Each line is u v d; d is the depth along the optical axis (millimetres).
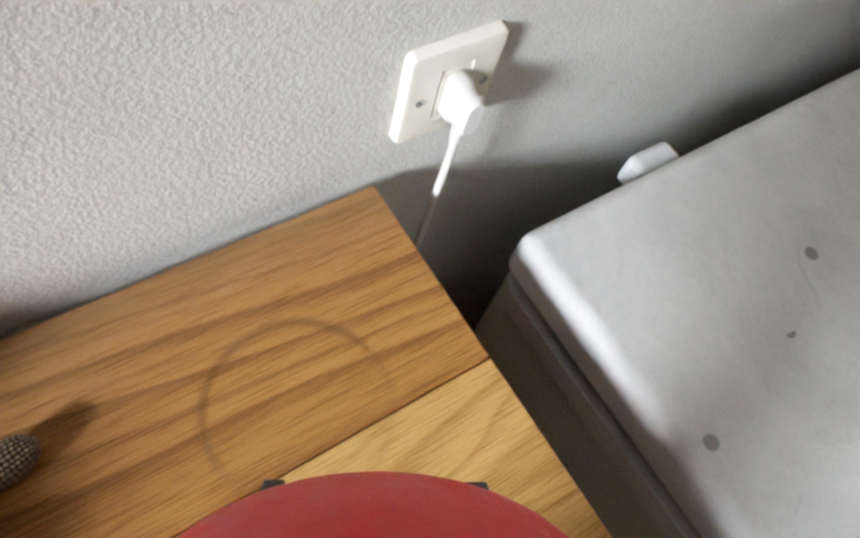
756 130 622
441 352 438
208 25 303
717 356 508
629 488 547
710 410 487
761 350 517
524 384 628
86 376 393
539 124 587
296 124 399
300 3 322
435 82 425
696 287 532
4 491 360
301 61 356
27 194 328
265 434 396
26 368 390
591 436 564
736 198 581
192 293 427
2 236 343
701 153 599
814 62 909
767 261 556
